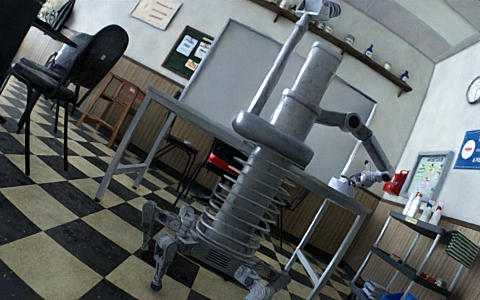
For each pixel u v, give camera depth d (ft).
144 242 4.173
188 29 12.032
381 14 11.177
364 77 11.817
